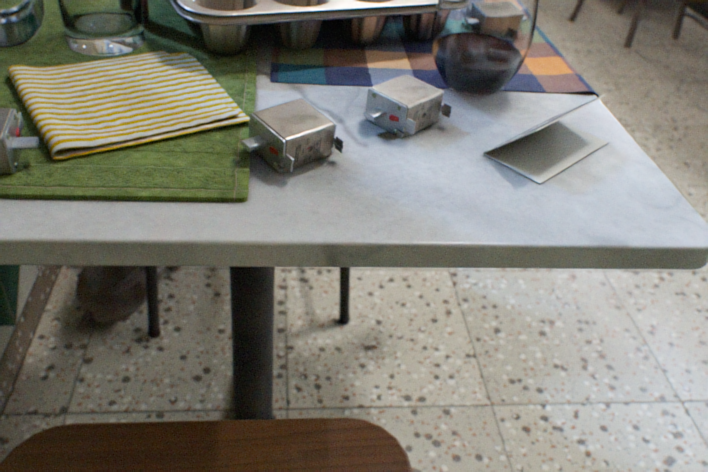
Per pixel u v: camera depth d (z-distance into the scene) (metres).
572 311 1.489
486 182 0.496
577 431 1.223
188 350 1.301
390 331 1.390
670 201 0.497
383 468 0.620
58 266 1.444
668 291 1.575
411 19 0.699
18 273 1.215
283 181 0.473
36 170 0.451
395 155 0.517
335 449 0.632
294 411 1.205
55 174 0.449
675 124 2.323
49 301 1.375
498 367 1.334
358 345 1.350
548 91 0.639
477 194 0.482
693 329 1.475
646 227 0.466
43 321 1.329
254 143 0.476
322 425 0.653
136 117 0.514
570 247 0.442
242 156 0.489
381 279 1.521
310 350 1.328
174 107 0.532
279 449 0.627
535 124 0.581
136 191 0.442
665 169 2.055
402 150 0.524
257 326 0.913
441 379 1.296
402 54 0.683
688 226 0.471
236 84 0.586
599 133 0.578
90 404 1.180
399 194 0.473
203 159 0.481
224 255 0.419
